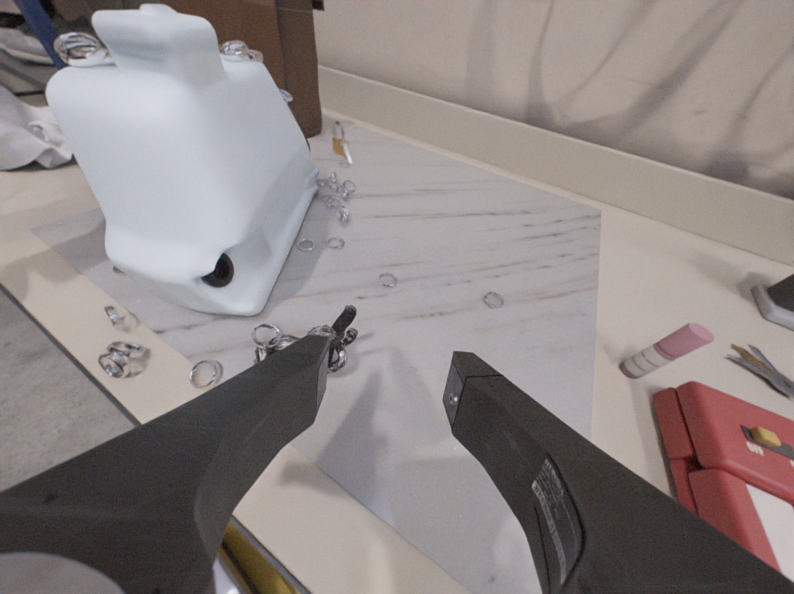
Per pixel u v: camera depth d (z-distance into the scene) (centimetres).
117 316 19.4
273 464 16.0
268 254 23.6
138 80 13.0
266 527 14.1
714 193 40.9
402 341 22.6
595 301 29.3
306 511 14.7
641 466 18.6
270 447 7.5
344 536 14.2
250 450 6.6
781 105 35.3
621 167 44.6
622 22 37.9
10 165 31.5
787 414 23.0
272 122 21.3
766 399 23.8
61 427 85.5
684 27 35.6
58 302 21.4
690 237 43.8
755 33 33.2
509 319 25.9
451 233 34.9
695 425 17.8
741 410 18.0
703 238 44.1
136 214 15.4
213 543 5.3
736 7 32.8
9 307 110.7
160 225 15.6
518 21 43.1
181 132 13.5
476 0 44.1
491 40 46.1
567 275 31.9
